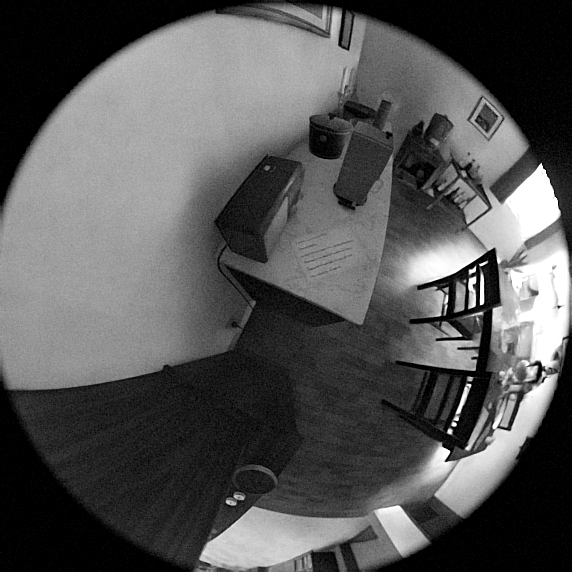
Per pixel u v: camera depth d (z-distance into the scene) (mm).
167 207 265
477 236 1526
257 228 319
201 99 158
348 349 1240
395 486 810
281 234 494
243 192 343
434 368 777
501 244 1163
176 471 133
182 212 310
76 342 145
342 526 648
